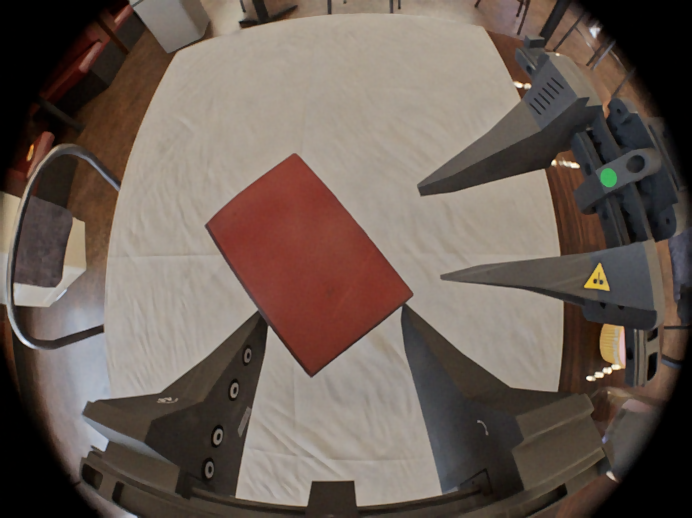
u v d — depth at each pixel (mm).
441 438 75
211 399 65
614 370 171
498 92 226
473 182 102
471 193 210
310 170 98
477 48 238
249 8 1333
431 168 216
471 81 229
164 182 235
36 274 293
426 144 220
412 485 176
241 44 264
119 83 1353
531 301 193
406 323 107
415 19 252
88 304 1049
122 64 1420
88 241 1110
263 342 107
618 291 51
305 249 95
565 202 203
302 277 94
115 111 1277
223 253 95
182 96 256
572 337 184
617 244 64
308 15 1244
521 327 191
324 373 198
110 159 1188
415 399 189
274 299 93
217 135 238
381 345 198
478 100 225
